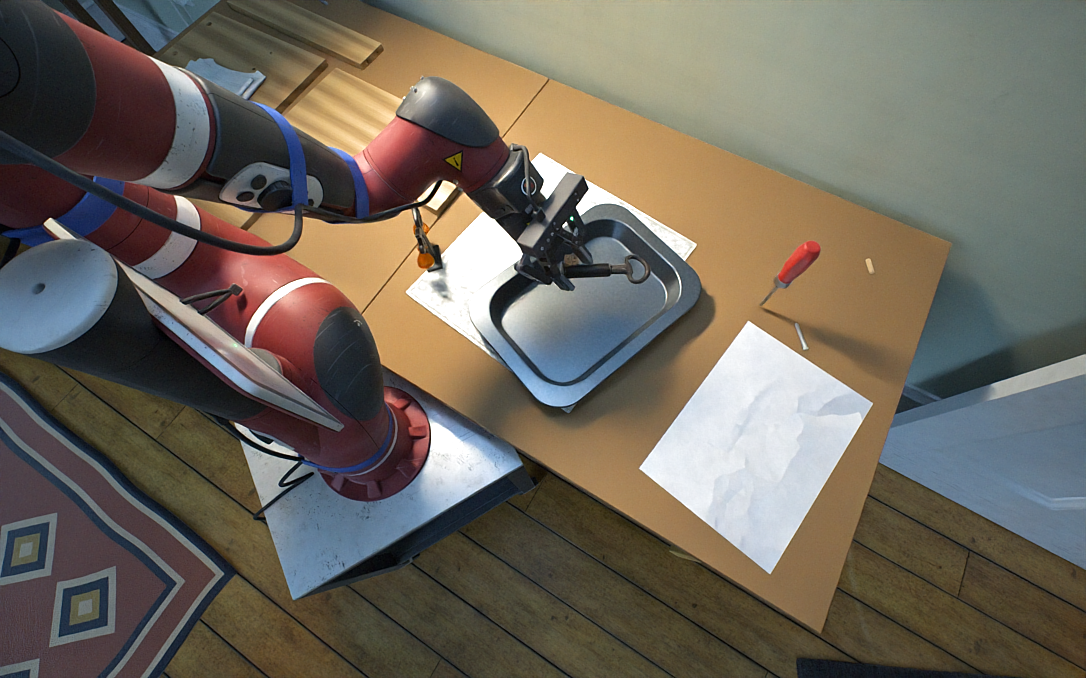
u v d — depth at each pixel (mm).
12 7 235
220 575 1384
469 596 1353
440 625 1329
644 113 1061
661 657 1286
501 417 795
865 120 824
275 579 1384
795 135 915
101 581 1387
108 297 306
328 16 1183
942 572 1342
